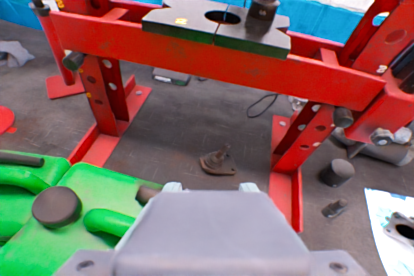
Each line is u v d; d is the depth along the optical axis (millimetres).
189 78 830
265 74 369
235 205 57
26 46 863
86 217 239
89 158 576
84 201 285
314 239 518
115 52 389
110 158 590
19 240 247
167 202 59
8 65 770
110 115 556
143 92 759
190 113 732
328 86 365
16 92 698
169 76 794
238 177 600
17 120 629
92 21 349
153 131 665
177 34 330
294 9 749
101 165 568
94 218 232
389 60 323
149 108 723
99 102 567
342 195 603
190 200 60
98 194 293
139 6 403
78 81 753
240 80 387
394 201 608
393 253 516
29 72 767
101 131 619
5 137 588
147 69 852
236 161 632
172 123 694
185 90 802
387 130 375
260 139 696
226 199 61
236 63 363
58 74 776
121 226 229
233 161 622
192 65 382
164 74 798
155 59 386
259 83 385
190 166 604
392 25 288
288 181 605
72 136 619
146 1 817
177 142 650
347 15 726
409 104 347
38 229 255
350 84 354
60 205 251
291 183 599
